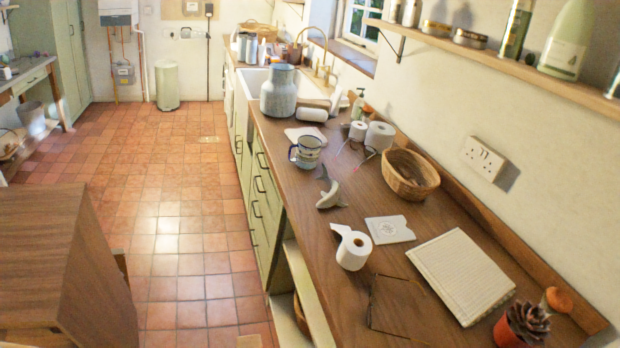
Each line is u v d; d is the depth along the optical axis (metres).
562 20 0.361
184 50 3.308
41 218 0.619
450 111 0.823
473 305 0.409
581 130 0.395
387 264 0.560
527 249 0.482
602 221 0.331
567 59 0.359
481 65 0.688
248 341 0.284
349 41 2.057
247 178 1.698
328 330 0.633
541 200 0.478
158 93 3.178
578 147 0.400
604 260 0.312
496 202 0.615
